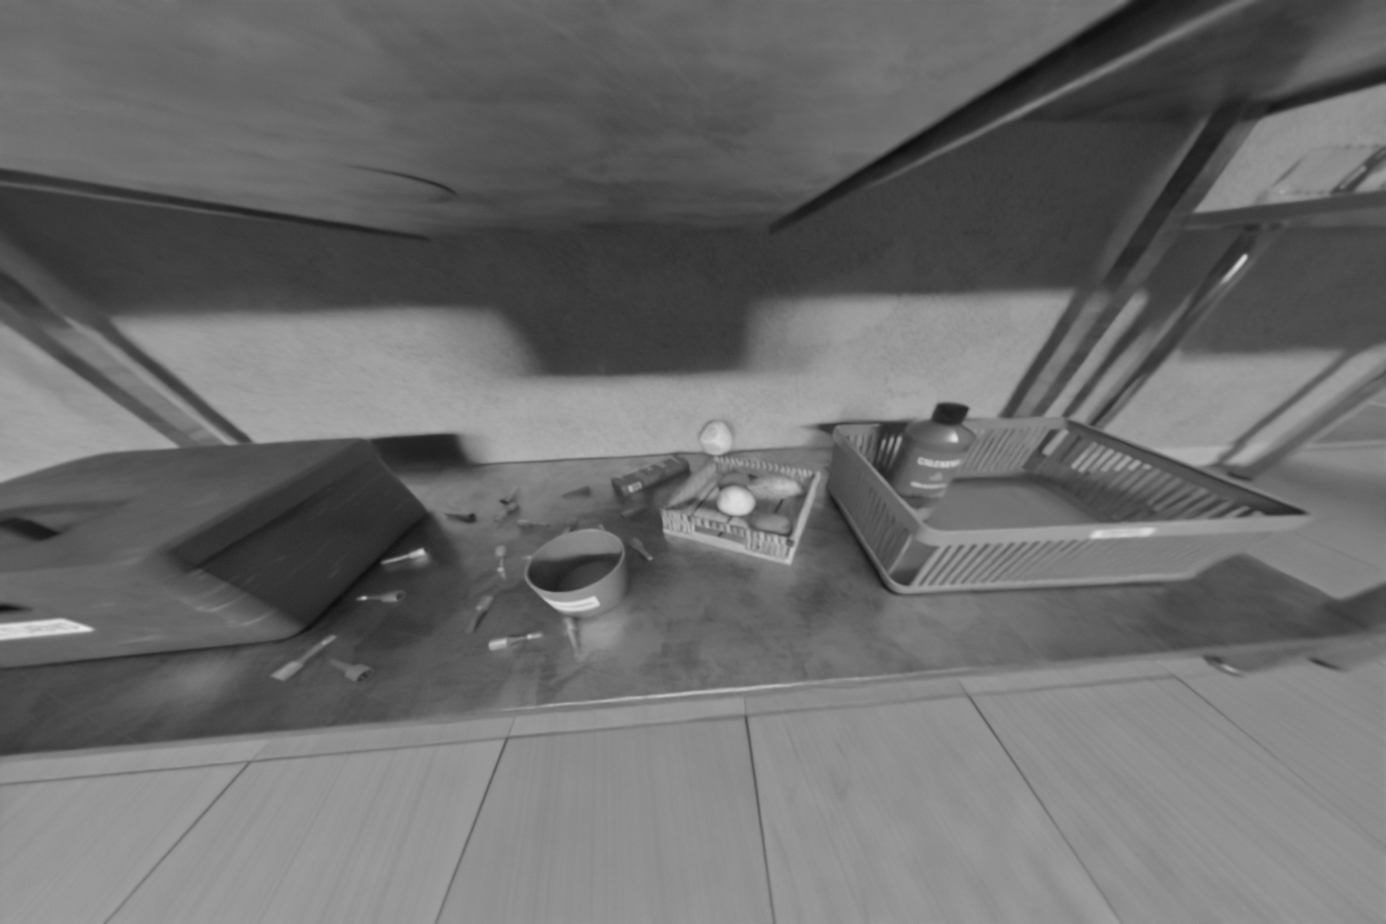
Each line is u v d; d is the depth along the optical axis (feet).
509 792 1.283
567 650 1.224
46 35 0.261
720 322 2.058
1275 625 1.250
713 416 2.512
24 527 0.988
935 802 1.234
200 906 1.062
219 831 1.208
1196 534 1.152
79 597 0.995
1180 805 1.213
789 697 1.551
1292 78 1.216
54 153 0.483
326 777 1.334
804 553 1.624
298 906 1.058
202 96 0.349
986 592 1.405
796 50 0.300
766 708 1.514
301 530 1.338
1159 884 1.060
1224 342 2.415
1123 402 2.309
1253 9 0.881
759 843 1.154
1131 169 1.704
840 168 0.640
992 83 0.360
